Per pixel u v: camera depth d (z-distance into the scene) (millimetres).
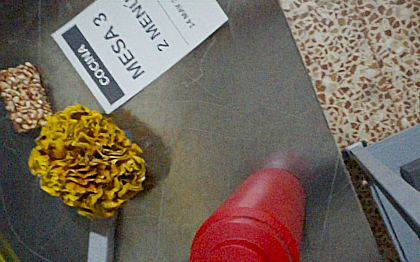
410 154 998
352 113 1213
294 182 339
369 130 1214
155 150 378
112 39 366
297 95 352
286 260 202
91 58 369
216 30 353
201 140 371
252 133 363
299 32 1198
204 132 369
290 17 1194
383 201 1026
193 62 361
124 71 369
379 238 1261
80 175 339
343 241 367
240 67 355
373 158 830
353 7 1166
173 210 385
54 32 374
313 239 371
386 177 623
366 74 1190
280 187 289
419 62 1165
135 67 368
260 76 354
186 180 379
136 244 396
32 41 378
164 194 384
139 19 361
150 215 390
